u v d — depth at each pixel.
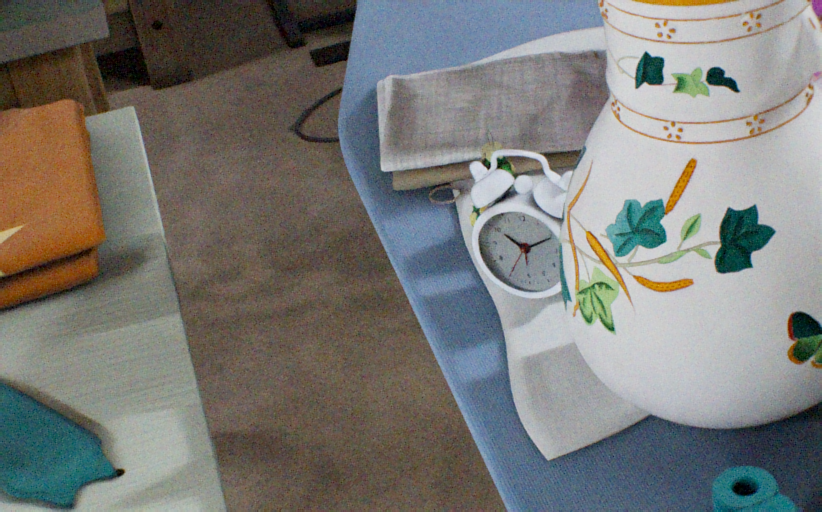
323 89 3.190
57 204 1.178
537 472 0.750
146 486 0.946
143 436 0.988
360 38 1.192
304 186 2.870
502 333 0.848
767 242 0.660
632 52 0.654
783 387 0.691
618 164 0.683
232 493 2.182
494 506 2.076
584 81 1.056
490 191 0.838
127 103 3.280
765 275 0.664
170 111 3.217
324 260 2.649
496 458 0.765
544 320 0.846
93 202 1.171
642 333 0.690
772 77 0.647
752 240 0.660
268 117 3.124
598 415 0.773
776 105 0.655
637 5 0.637
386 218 0.967
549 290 0.853
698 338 0.678
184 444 0.975
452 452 2.181
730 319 0.671
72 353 1.078
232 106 3.191
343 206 2.788
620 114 0.682
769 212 0.659
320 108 3.122
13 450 0.989
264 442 2.266
